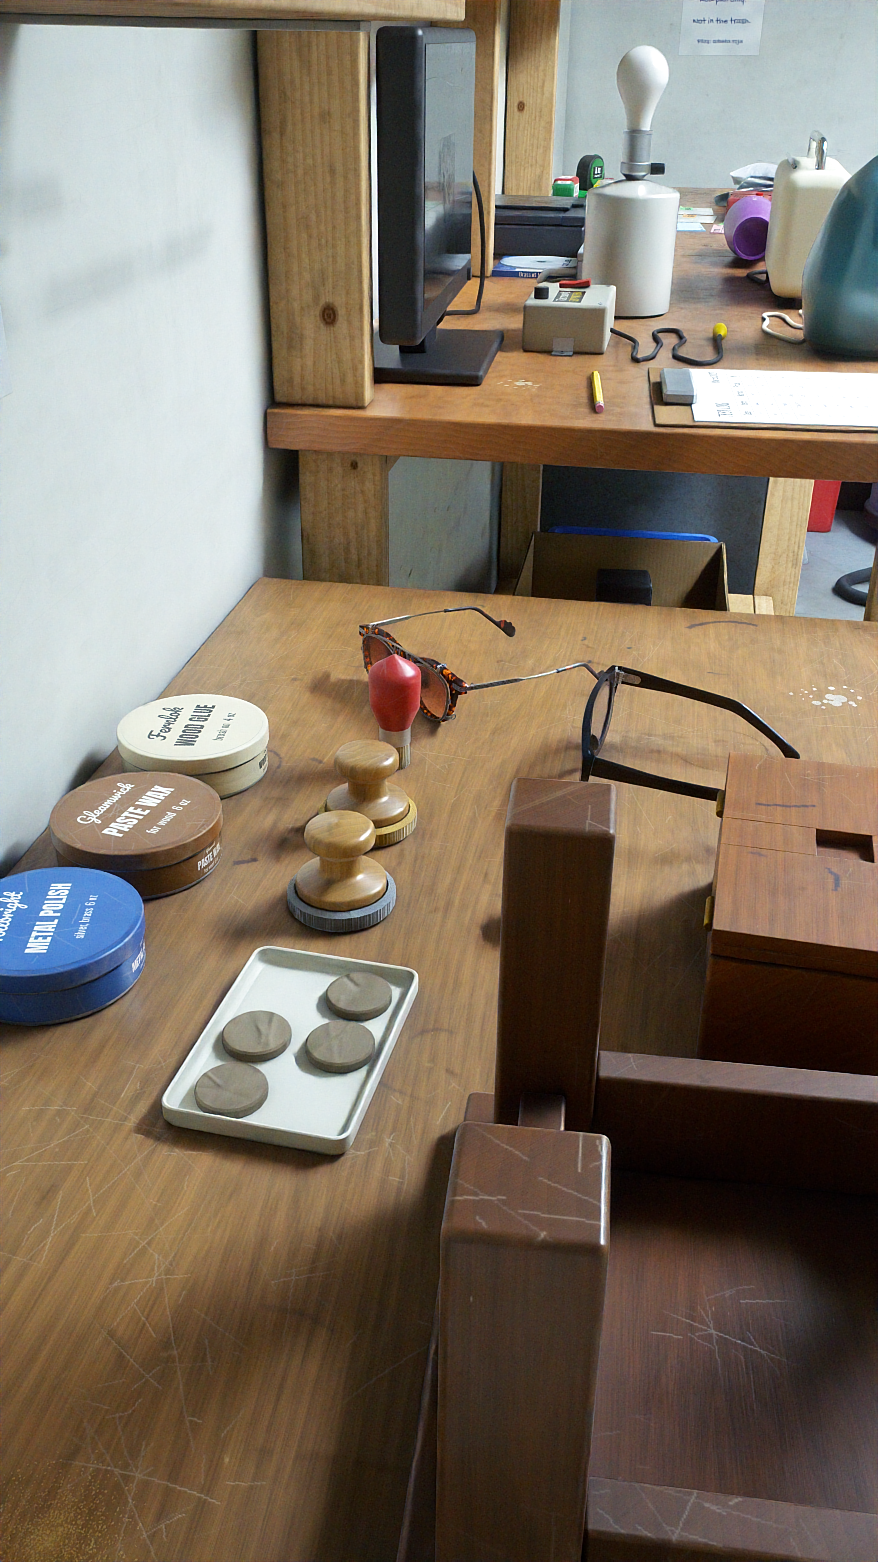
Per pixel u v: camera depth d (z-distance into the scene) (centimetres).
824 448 116.5
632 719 100.0
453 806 88.3
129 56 88.8
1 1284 54.3
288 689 103.9
